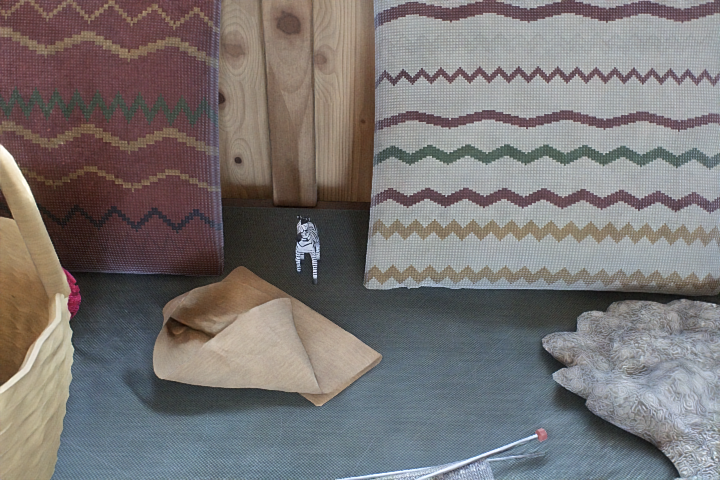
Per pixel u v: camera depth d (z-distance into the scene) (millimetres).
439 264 758
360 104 968
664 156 720
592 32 714
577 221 719
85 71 716
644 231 728
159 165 741
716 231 746
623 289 772
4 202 740
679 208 725
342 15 905
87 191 734
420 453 599
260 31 919
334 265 830
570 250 730
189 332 724
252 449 600
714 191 737
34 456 483
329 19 909
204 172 771
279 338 648
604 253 731
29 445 470
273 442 607
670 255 744
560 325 744
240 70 948
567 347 679
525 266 750
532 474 583
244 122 988
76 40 715
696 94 724
